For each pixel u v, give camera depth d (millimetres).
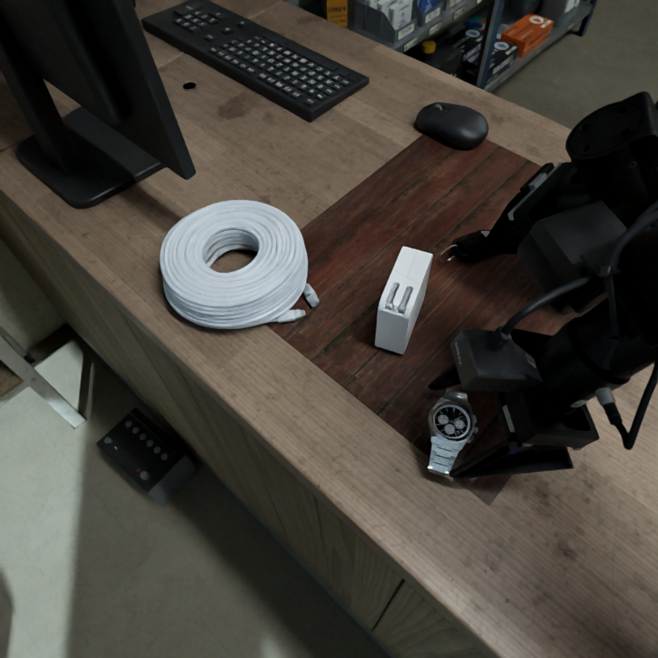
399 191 724
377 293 629
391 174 744
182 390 751
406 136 791
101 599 1286
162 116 519
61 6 461
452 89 854
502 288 627
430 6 1615
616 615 438
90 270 663
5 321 1567
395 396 553
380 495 498
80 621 1261
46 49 543
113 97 545
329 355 583
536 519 482
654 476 500
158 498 1361
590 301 392
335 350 587
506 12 2507
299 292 609
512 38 2258
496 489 497
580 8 2510
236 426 614
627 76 2430
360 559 599
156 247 681
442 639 557
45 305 1643
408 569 462
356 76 853
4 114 852
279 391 562
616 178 410
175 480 1384
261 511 1111
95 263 669
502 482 501
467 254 635
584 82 2413
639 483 497
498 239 595
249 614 1259
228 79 888
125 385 1612
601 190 427
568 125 2244
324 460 519
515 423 416
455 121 748
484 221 689
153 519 1389
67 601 1286
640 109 397
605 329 369
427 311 612
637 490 494
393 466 513
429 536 477
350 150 777
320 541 746
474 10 2527
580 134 427
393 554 469
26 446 1511
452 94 846
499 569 460
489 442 523
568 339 394
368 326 603
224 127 816
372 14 1553
